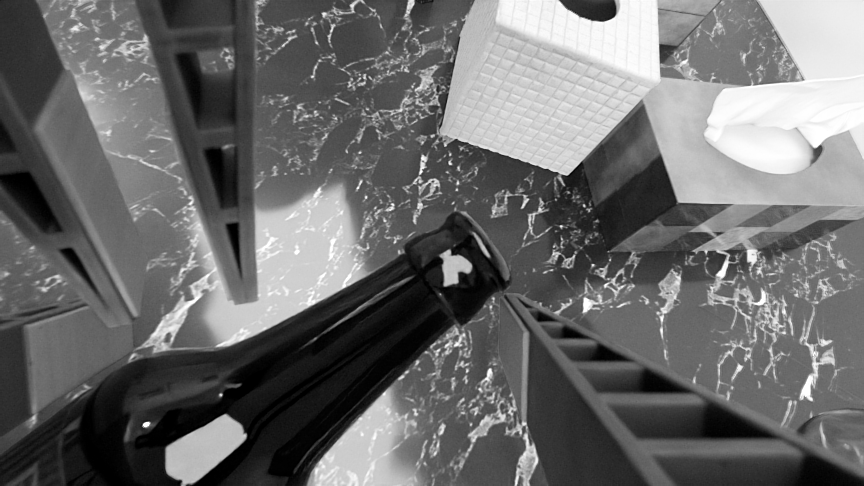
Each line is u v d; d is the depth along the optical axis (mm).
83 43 430
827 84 384
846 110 444
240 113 70
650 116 435
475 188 478
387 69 505
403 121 486
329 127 462
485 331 426
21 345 103
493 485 380
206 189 77
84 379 120
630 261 493
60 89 74
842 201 460
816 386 494
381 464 366
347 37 507
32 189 75
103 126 407
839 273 563
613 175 477
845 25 634
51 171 69
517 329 110
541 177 503
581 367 79
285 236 412
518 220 477
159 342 358
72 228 75
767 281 530
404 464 370
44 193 71
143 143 410
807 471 52
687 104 453
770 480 53
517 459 392
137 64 436
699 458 52
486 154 497
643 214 441
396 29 528
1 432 98
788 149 486
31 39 69
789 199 441
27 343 103
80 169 76
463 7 567
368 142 467
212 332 370
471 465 381
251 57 66
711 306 498
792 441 54
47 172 69
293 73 474
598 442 59
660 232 459
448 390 399
